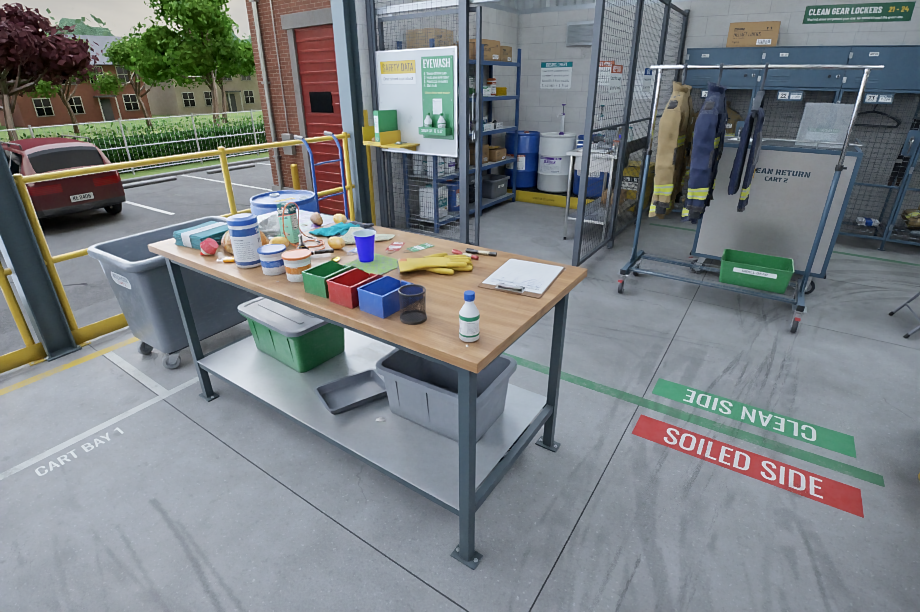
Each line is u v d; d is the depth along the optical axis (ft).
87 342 9.848
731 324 10.407
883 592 4.799
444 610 4.778
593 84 10.880
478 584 5.033
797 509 5.831
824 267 11.257
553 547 5.434
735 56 15.370
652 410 7.707
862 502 5.890
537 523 5.742
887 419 7.360
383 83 14.267
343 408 6.485
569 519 5.788
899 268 13.462
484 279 5.561
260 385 7.118
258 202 11.401
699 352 9.343
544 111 21.674
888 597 4.747
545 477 6.423
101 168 9.429
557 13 19.841
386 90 14.304
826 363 8.898
